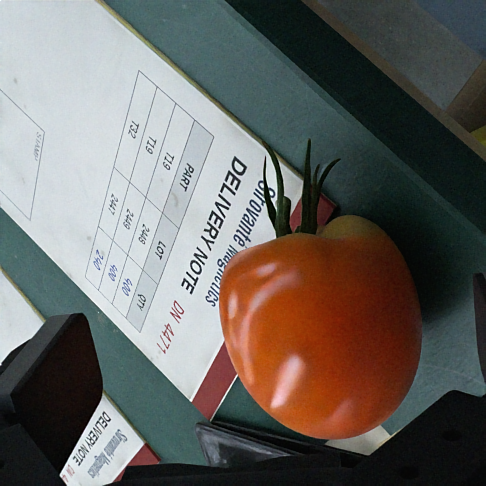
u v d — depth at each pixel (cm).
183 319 33.8
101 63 29.9
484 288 15.0
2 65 34.3
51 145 34.6
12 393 14.0
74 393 16.4
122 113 30.4
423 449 9.6
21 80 33.9
